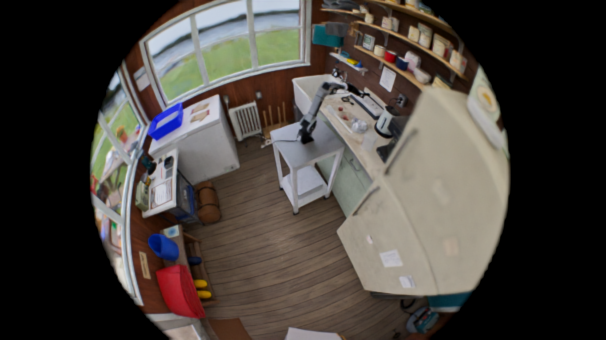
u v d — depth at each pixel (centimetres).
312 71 201.1
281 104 230.7
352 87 106.4
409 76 73.3
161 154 132.6
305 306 125.3
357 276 141.3
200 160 168.4
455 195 32.4
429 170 42.2
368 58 122.3
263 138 240.1
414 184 50.9
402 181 57.1
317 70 202.0
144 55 70.8
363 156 108.6
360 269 122.6
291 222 175.3
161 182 114.5
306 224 174.2
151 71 96.1
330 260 152.7
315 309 123.0
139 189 93.4
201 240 158.6
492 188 17.0
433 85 61.4
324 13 125.9
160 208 101.0
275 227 172.1
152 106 131.9
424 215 47.9
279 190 195.7
